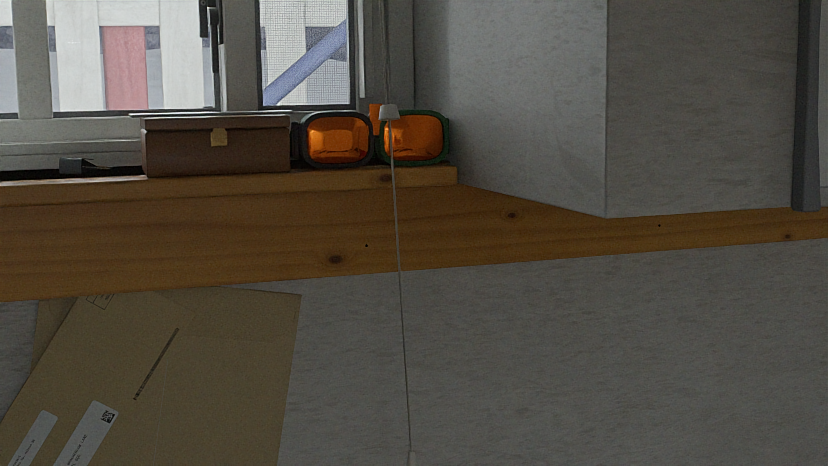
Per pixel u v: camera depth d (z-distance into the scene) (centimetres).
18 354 97.3
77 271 96.2
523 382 116.2
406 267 107.3
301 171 101.4
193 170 98.1
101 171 104.6
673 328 122.0
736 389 126.4
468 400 114.1
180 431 103.1
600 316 118.4
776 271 126.1
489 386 114.8
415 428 112.4
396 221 100.8
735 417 127.0
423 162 106.2
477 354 113.7
